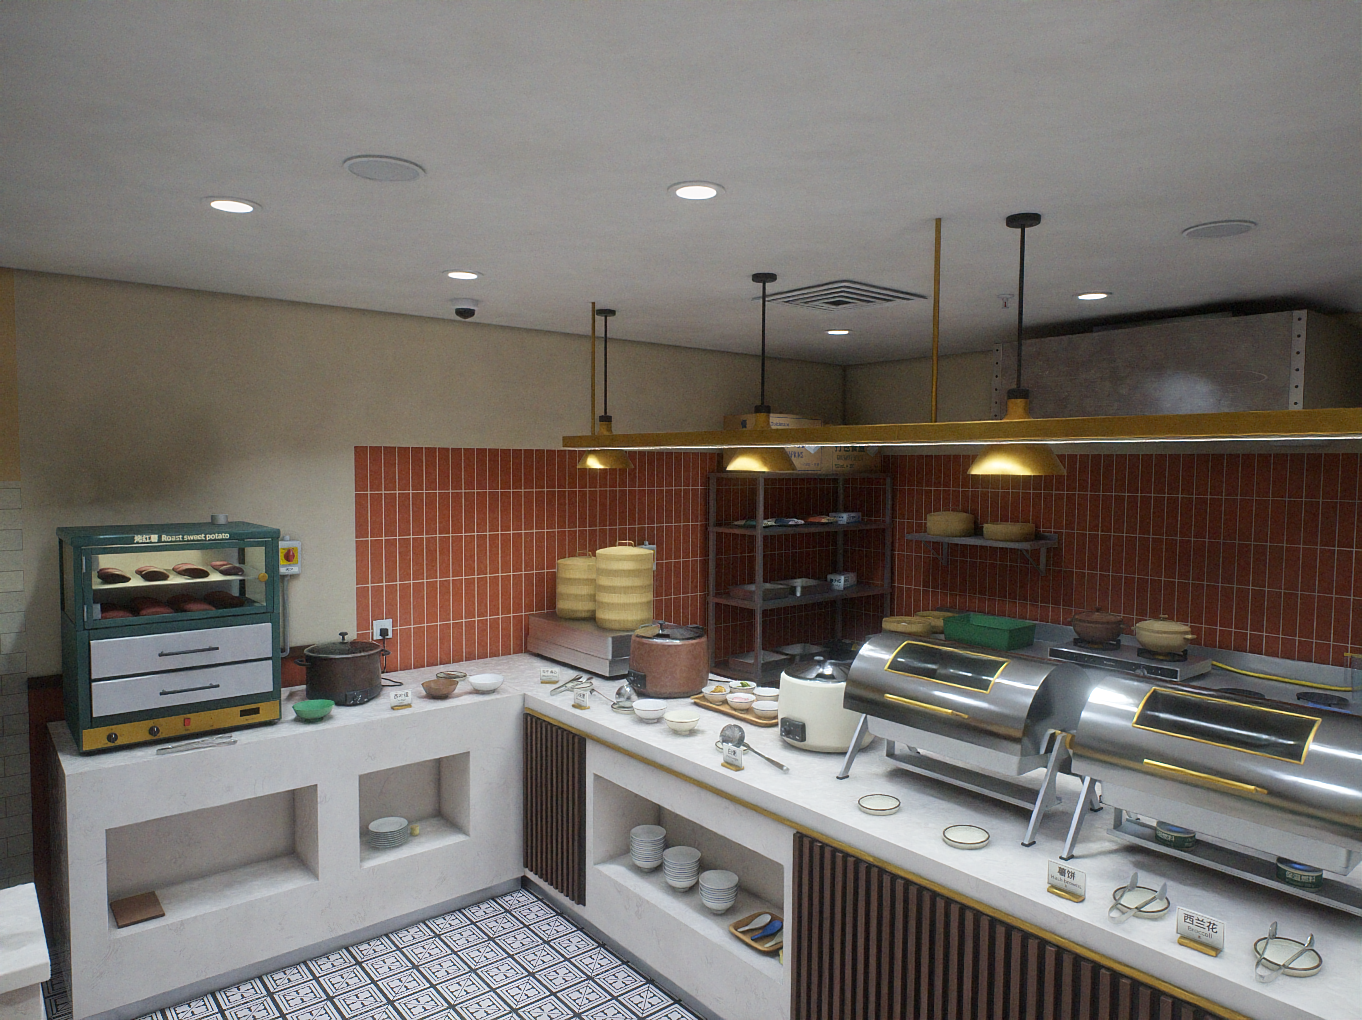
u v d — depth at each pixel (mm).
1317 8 1313
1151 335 3768
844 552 6110
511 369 4458
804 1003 2523
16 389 3202
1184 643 4089
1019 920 2014
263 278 3318
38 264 3109
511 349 4452
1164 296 3531
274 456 3768
